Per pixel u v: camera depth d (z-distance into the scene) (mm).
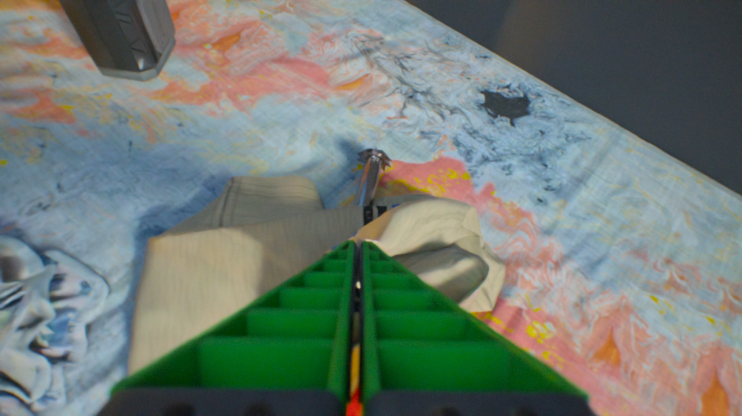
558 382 67
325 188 260
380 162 257
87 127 264
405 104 312
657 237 269
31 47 298
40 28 310
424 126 301
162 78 296
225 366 77
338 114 298
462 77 338
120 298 207
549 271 246
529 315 228
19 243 200
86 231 225
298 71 318
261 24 345
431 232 205
